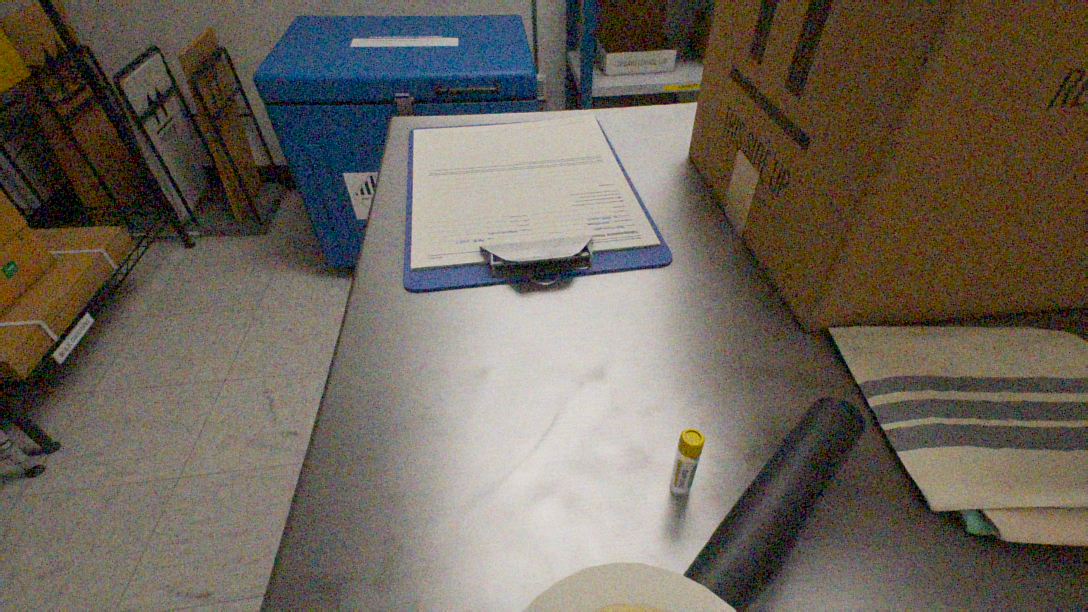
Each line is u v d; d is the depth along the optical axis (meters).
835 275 0.371
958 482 0.302
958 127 0.309
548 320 0.418
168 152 1.964
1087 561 0.286
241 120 2.089
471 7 1.967
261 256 1.970
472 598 0.269
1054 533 0.278
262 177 2.279
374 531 0.294
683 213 0.532
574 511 0.301
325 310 1.758
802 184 0.395
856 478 0.318
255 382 1.534
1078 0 0.274
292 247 2.013
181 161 2.046
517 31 1.751
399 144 0.642
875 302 0.392
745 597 0.233
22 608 1.118
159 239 2.037
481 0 1.957
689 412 0.352
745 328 0.410
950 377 0.357
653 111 0.714
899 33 0.299
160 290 1.826
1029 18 0.276
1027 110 0.308
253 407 1.469
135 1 1.870
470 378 0.373
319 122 1.529
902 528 0.297
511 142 0.634
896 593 0.273
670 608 0.213
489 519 0.298
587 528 0.294
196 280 1.866
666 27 2.086
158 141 1.906
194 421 1.438
